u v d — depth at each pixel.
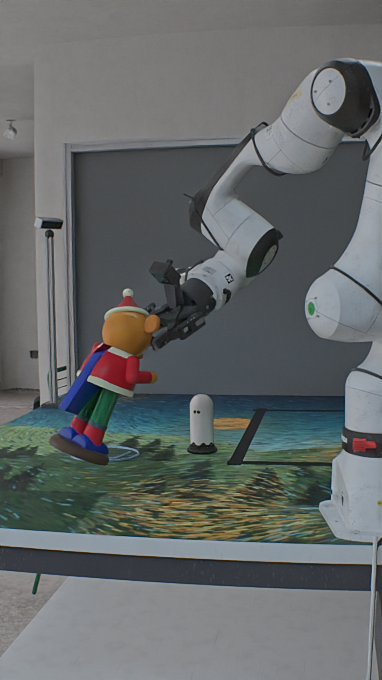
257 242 1.394
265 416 2.042
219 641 1.968
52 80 3.615
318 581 1.095
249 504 1.277
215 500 1.303
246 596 2.255
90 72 3.578
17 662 1.846
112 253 2.425
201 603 2.211
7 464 1.555
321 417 2.013
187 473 1.481
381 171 1.090
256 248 1.397
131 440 1.775
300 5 3.100
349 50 3.360
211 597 2.253
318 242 2.316
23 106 5.119
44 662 1.851
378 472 1.131
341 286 1.120
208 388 2.413
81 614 2.137
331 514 1.183
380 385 1.156
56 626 2.057
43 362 3.752
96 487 1.389
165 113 3.535
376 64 1.095
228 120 3.487
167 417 2.047
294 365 2.362
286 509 1.246
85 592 2.293
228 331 2.386
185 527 1.166
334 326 1.125
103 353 1.317
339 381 2.343
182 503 1.289
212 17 3.268
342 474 1.176
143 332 1.315
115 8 3.121
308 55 3.395
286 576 1.102
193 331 1.369
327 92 1.079
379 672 1.727
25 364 7.711
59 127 3.630
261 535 1.124
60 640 1.974
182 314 1.393
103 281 2.438
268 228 1.408
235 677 1.777
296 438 1.771
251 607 2.177
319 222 2.309
